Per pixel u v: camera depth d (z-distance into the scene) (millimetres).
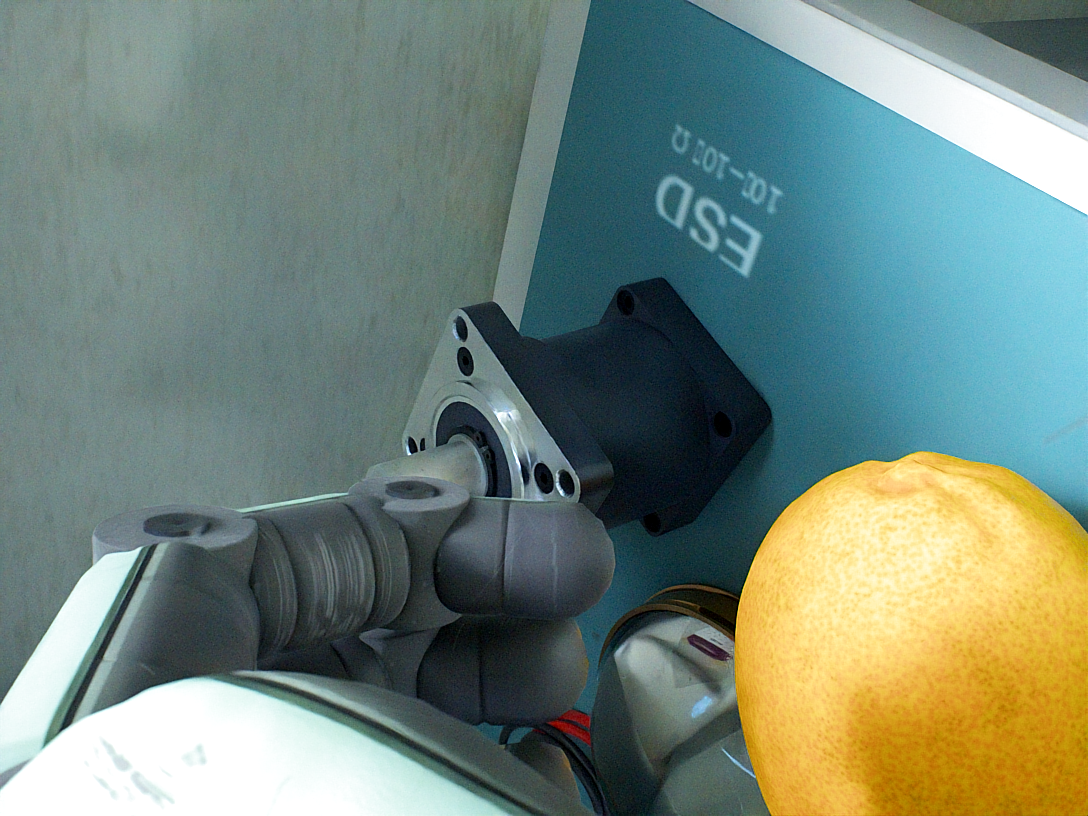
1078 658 170
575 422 243
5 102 365
